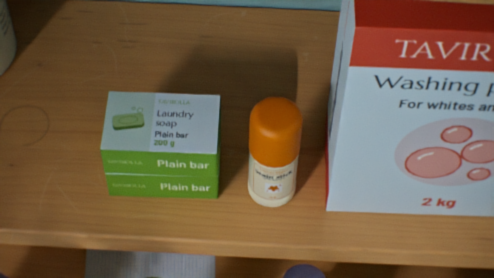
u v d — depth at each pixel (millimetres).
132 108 809
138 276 1319
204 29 955
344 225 831
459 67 673
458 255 820
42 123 887
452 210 831
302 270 1039
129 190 835
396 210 834
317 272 1038
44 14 964
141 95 817
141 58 933
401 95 701
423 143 750
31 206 837
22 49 937
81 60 930
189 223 830
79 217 831
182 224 829
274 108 765
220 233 825
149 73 923
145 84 915
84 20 960
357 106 714
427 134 740
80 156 867
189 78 920
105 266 1327
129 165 803
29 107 897
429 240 824
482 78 682
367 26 643
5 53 905
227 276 1322
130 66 927
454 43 652
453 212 834
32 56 932
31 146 873
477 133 737
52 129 884
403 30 643
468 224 834
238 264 1333
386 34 647
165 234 824
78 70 923
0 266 1324
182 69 926
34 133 881
